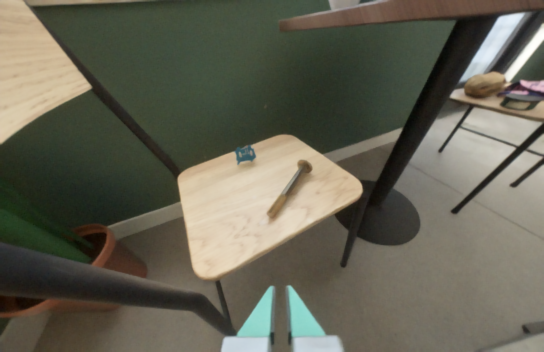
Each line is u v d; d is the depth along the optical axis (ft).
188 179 1.364
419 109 1.574
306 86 2.391
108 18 1.342
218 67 1.835
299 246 2.375
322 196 1.117
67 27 1.291
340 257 2.221
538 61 4.761
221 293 1.440
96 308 1.755
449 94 1.420
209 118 2.131
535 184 2.871
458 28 1.187
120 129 1.829
